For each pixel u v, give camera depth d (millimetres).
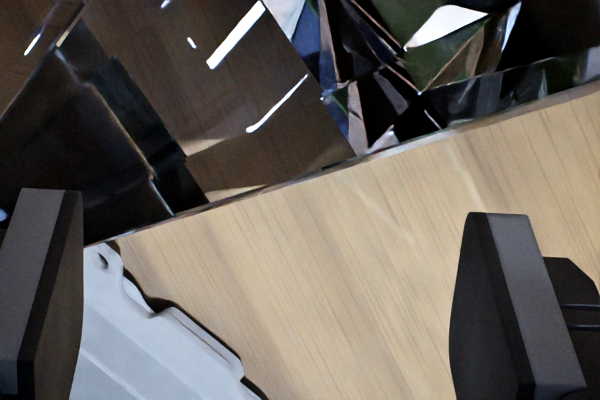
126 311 346
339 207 306
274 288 328
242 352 345
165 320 340
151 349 348
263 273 328
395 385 324
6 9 328
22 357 125
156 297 351
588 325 145
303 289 324
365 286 313
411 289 307
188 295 345
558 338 135
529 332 135
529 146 273
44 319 131
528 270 146
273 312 333
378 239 305
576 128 266
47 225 147
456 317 164
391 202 298
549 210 278
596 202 272
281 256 322
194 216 330
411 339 314
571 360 132
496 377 138
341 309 321
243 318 339
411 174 291
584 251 279
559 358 132
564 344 134
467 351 156
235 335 343
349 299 318
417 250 301
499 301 140
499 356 137
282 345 337
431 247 298
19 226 147
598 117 262
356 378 329
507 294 142
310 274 320
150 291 351
